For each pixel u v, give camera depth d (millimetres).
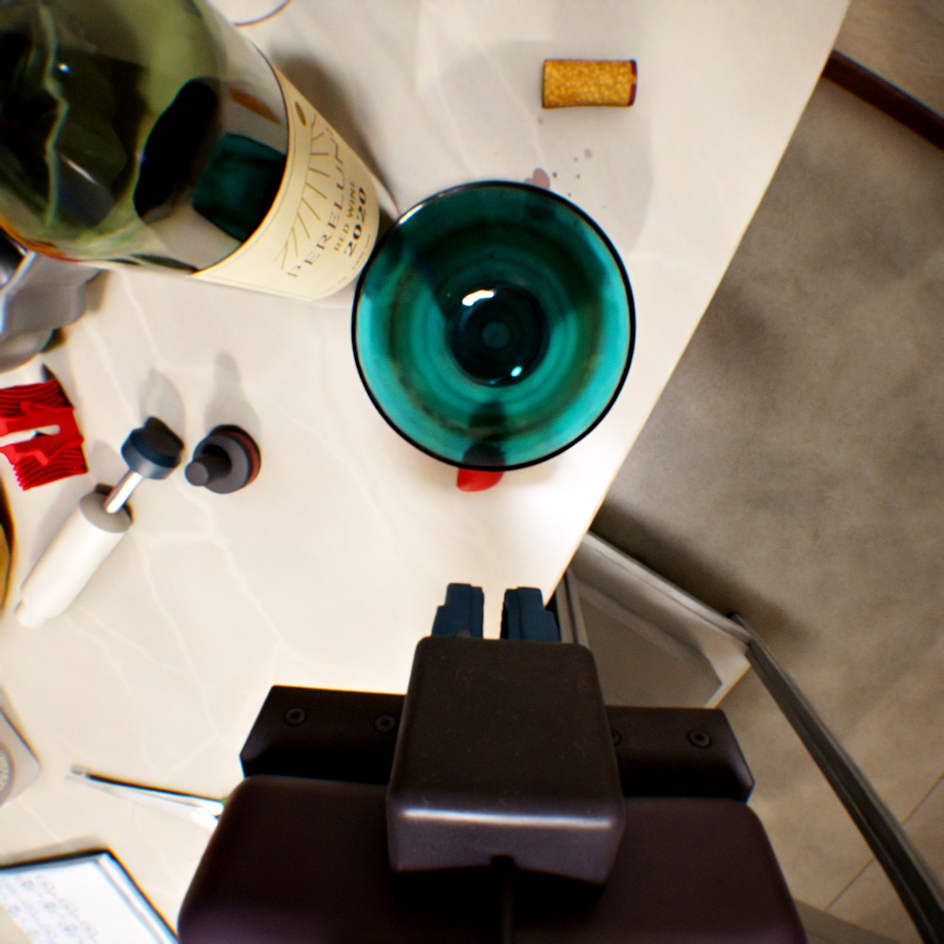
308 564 347
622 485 1243
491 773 75
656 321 298
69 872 410
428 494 331
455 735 81
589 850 72
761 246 1112
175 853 414
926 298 1095
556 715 85
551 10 270
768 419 1183
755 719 1330
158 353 329
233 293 317
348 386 322
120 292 323
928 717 1287
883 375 1138
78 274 274
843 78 996
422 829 72
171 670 375
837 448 1180
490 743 80
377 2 277
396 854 75
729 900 77
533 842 72
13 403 301
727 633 1137
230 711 377
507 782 74
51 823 424
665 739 108
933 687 1270
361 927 74
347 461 331
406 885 77
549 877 75
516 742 80
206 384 330
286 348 321
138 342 328
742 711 1329
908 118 997
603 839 71
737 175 279
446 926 74
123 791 396
